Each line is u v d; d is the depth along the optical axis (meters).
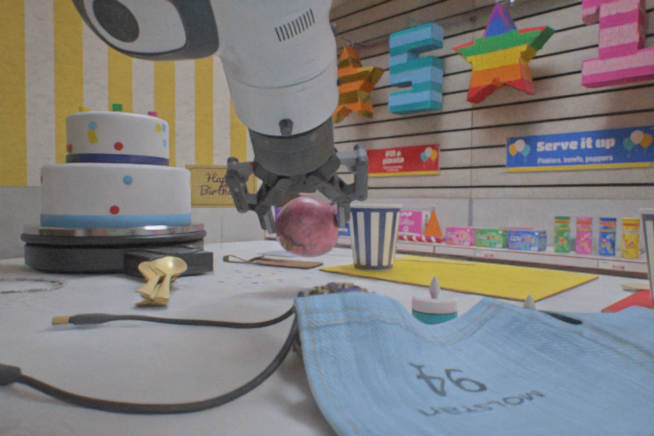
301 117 0.368
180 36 0.312
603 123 2.064
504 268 0.688
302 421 0.221
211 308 0.446
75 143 0.679
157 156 0.717
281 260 0.742
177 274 0.554
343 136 3.108
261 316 0.417
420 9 2.686
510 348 0.295
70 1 0.879
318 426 0.217
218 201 0.957
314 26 0.323
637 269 1.692
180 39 0.314
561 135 2.178
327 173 0.465
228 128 1.131
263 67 0.334
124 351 0.319
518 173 2.324
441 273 0.638
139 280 0.593
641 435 0.205
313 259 0.813
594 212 2.096
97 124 0.669
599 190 2.081
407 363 0.258
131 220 0.655
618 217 2.033
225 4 0.300
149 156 0.702
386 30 2.851
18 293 0.508
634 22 1.814
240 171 0.462
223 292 0.522
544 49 2.227
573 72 2.155
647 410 0.226
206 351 0.320
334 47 0.360
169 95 1.022
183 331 0.368
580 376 0.259
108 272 0.655
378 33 2.893
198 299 0.485
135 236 0.641
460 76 2.525
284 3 0.297
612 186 2.045
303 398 0.247
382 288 0.552
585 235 1.863
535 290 0.522
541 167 2.242
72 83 0.885
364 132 2.986
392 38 2.590
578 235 1.881
